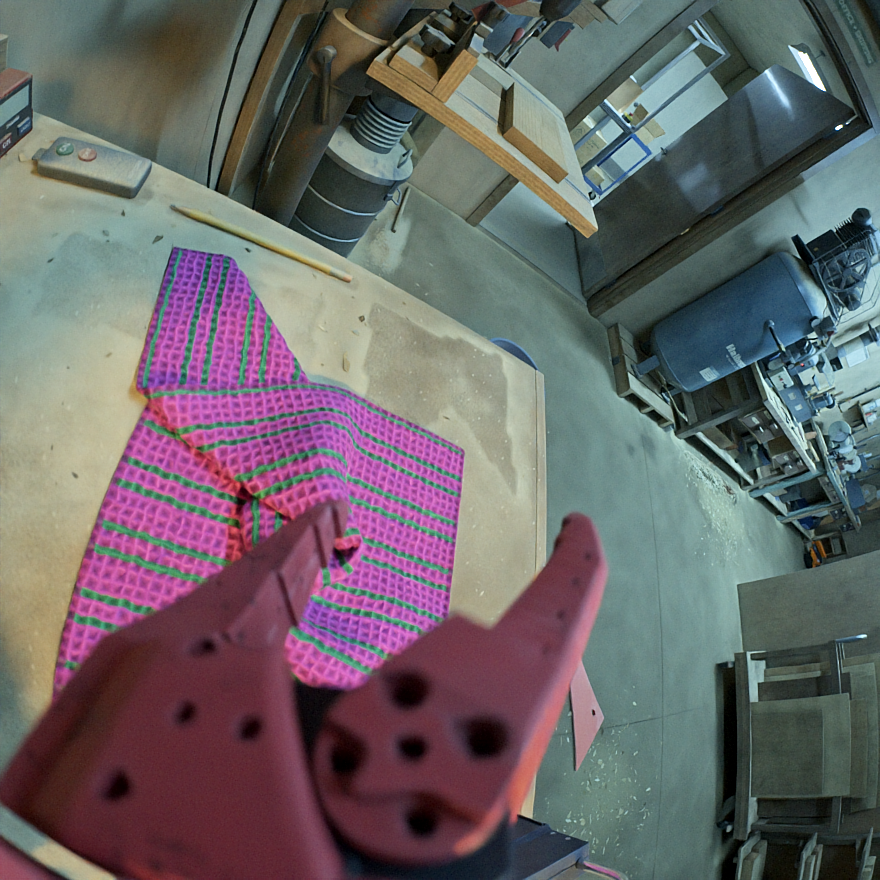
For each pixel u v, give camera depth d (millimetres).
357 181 1172
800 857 1215
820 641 2045
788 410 2839
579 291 2767
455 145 1842
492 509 363
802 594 2282
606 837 1226
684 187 2238
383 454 314
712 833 1600
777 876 1398
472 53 313
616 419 2375
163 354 238
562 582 77
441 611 288
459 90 407
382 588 265
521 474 402
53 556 166
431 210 2065
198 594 70
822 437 3272
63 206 221
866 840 1057
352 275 368
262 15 626
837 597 2066
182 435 225
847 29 887
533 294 2339
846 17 840
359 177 1159
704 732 1856
